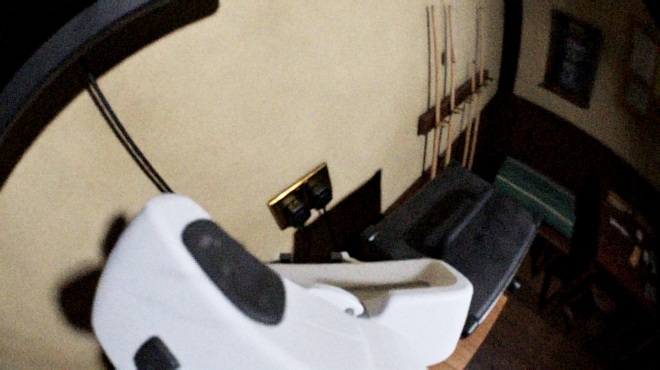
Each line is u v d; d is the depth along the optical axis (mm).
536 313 1048
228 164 353
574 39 579
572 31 557
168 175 293
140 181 266
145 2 104
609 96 551
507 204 333
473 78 761
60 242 194
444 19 521
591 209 910
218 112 302
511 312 1133
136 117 226
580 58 618
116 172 235
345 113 465
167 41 205
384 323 102
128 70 190
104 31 96
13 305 111
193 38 224
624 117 493
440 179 403
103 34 99
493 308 511
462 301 104
